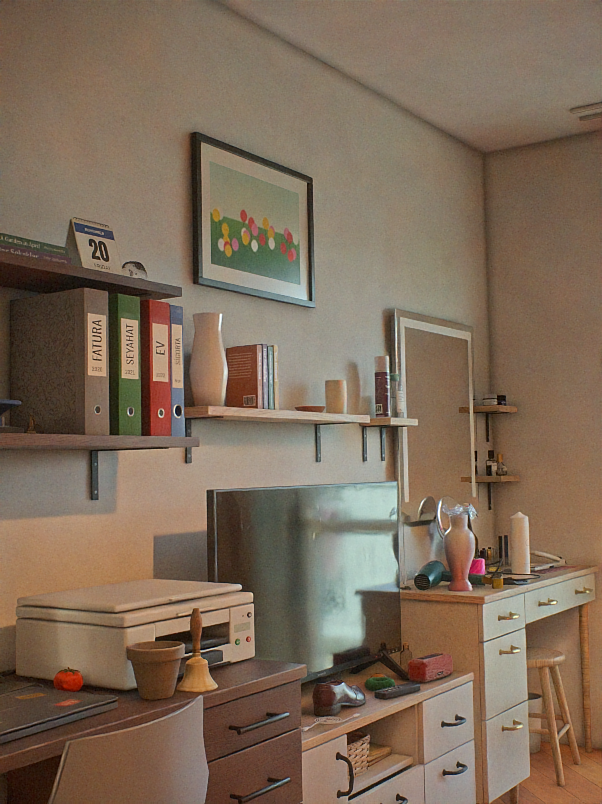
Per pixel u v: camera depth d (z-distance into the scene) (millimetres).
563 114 4167
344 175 3659
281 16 3212
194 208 2940
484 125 4283
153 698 1974
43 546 2434
